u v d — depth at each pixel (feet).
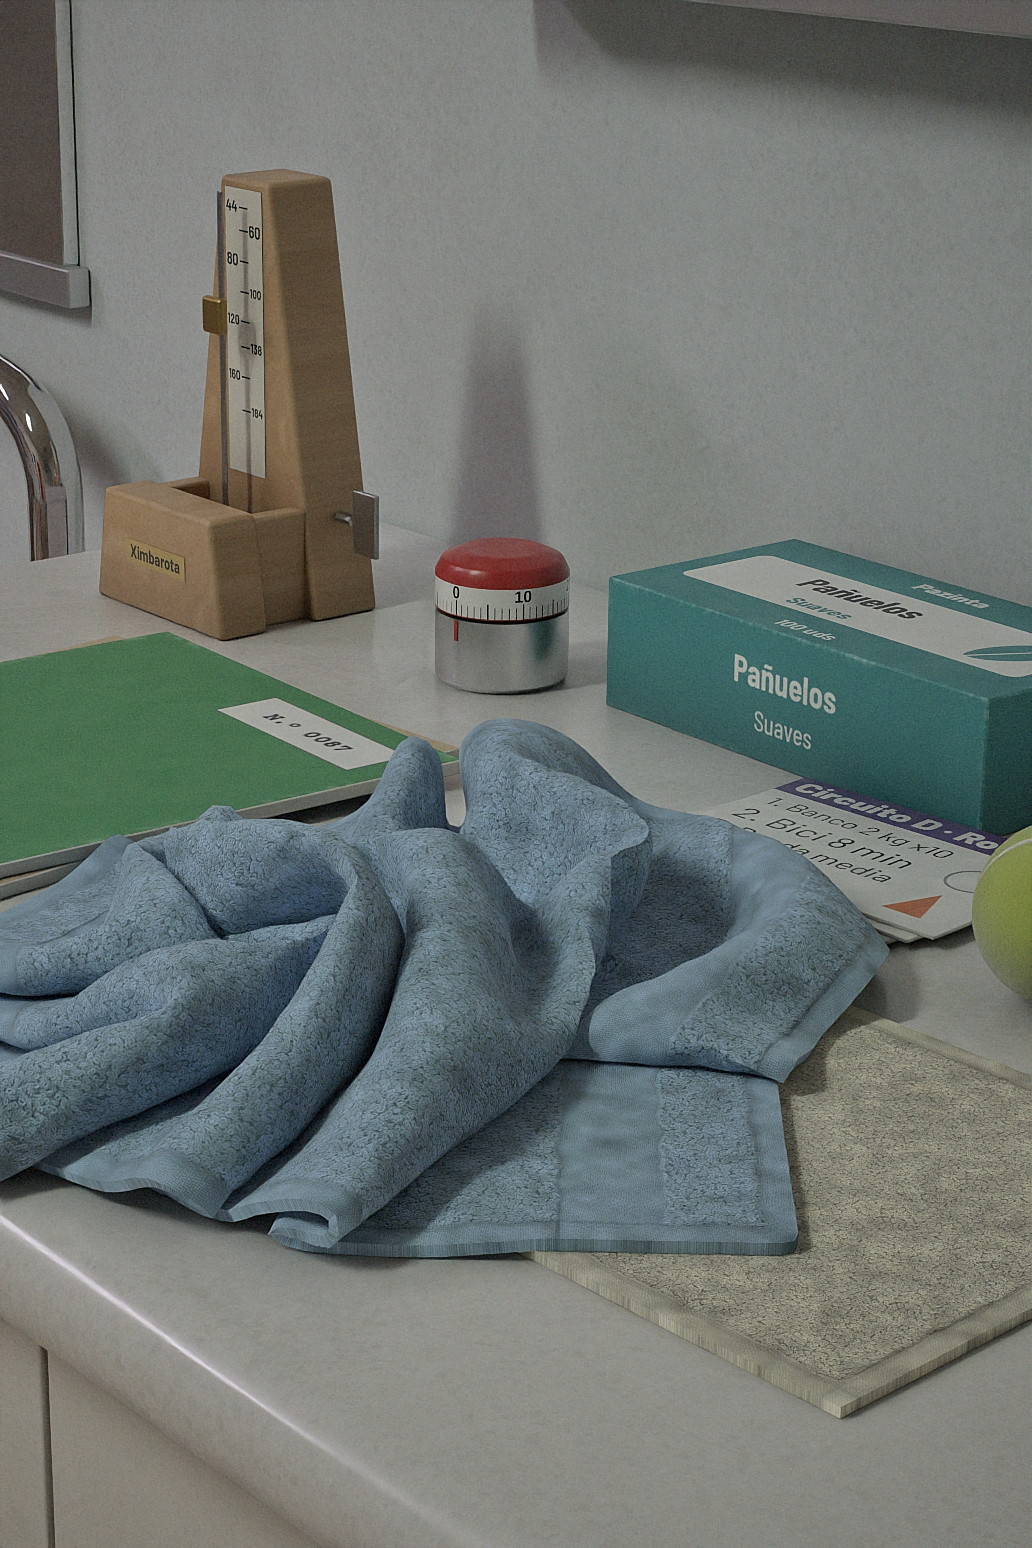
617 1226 3.033
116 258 6.250
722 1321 2.886
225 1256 3.022
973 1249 3.026
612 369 5.184
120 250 6.234
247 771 4.266
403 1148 3.064
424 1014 3.210
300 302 5.018
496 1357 2.843
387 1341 2.869
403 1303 2.937
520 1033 3.280
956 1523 2.592
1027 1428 2.736
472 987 3.273
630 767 4.422
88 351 6.397
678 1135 3.227
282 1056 3.149
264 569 5.038
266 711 4.519
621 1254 3.009
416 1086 3.118
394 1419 2.739
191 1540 3.140
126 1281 2.986
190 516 4.986
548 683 4.754
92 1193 3.147
